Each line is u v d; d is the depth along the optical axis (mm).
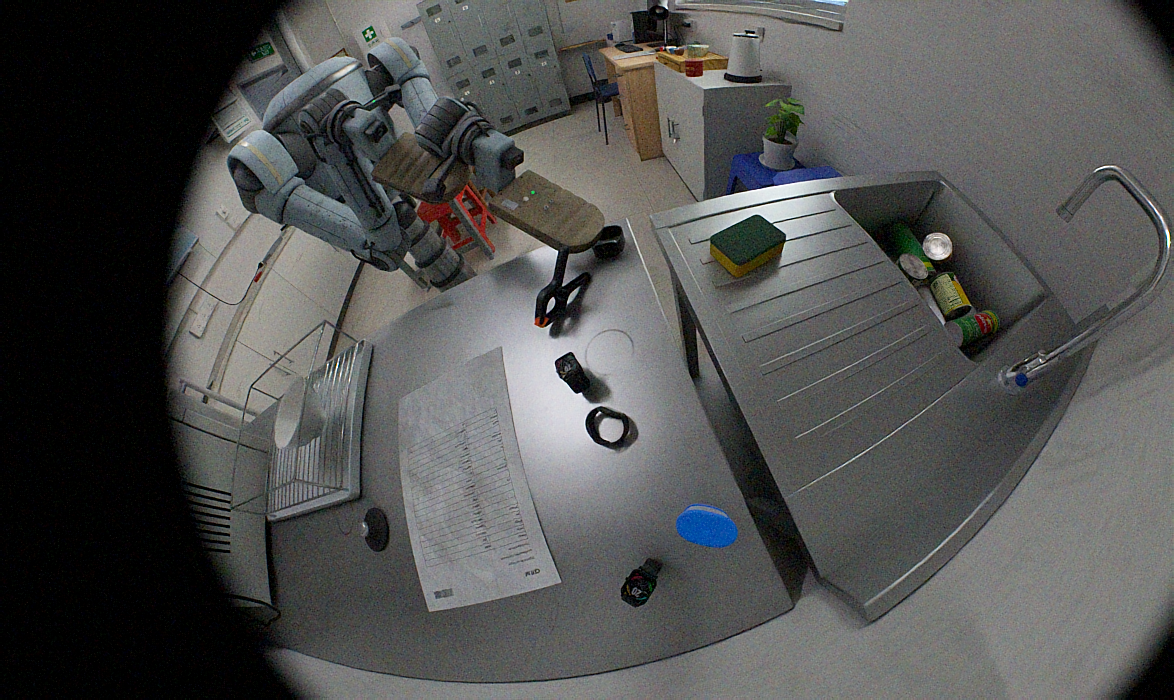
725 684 131
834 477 271
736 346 344
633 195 1775
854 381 324
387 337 342
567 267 399
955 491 226
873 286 390
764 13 888
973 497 190
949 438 284
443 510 234
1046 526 105
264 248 660
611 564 229
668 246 416
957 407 302
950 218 597
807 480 273
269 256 635
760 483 843
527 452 277
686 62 1019
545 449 280
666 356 334
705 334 348
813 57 856
